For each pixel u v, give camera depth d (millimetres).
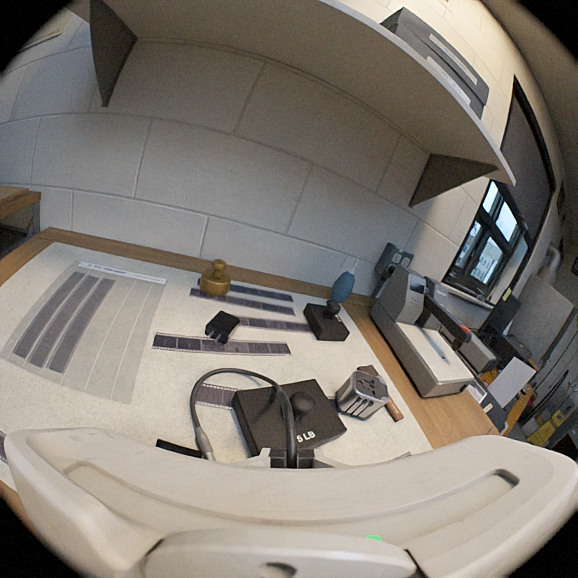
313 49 255
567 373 1138
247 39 251
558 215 978
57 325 199
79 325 225
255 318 425
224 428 217
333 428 238
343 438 255
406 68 214
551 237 1095
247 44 272
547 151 602
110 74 215
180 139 389
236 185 482
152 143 372
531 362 1055
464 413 359
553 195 837
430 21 253
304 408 218
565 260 1586
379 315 573
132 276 371
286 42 248
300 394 233
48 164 275
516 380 550
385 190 574
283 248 598
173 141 386
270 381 273
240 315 416
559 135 508
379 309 579
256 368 319
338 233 613
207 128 393
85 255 351
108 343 234
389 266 663
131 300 322
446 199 634
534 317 1127
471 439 64
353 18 140
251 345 358
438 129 364
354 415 289
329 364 386
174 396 224
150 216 460
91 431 57
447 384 362
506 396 582
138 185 412
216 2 127
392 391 371
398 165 539
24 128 165
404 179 566
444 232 708
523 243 1162
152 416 188
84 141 298
